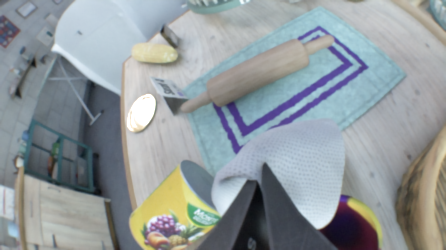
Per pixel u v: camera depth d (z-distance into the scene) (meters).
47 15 1.827
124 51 0.930
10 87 0.958
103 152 1.648
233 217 0.057
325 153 0.096
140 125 0.345
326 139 0.101
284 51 0.222
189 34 0.407
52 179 0.970
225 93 0.245
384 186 0.150
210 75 0.316
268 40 0.297
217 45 0.346
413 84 0.168
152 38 0.488
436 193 0.105
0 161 0.683
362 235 0.122
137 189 0.288
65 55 1.013
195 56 0.360
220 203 0.113
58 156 1.134
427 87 0.155
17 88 1.056
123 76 0.470
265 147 0.090
